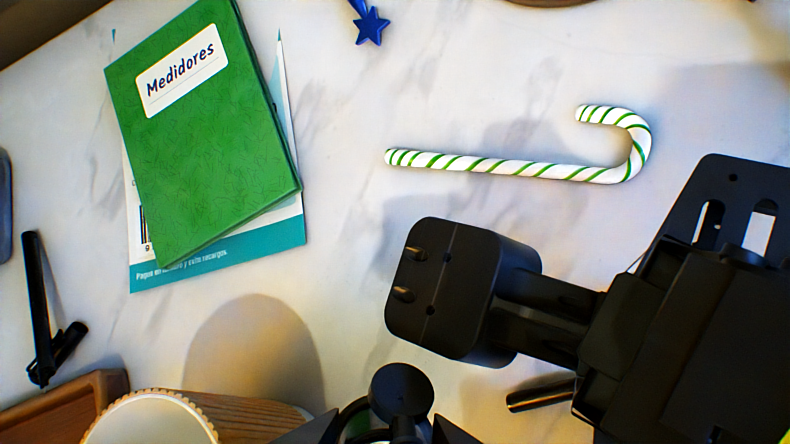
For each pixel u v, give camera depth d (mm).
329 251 484
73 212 593
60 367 572
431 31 475
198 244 516
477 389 425
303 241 488
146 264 549
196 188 525
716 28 399
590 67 425
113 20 606
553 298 263
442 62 468
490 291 257
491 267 259
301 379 478
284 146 506
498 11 456
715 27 399
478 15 462
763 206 273
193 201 525
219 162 520
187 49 552
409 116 473
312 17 519
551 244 419
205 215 517
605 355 214
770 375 148
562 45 434
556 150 426
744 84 389
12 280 610
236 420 387
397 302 285
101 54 606
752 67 388
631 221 402
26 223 614
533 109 436
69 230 592
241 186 508
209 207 517
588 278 407
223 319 513
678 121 399
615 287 216
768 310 152
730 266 164
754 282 156
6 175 623
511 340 262
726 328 156
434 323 270
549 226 421
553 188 423
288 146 510
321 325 478
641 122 400
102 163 588
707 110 394
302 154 505
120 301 557
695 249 208
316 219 492
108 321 559
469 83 457
